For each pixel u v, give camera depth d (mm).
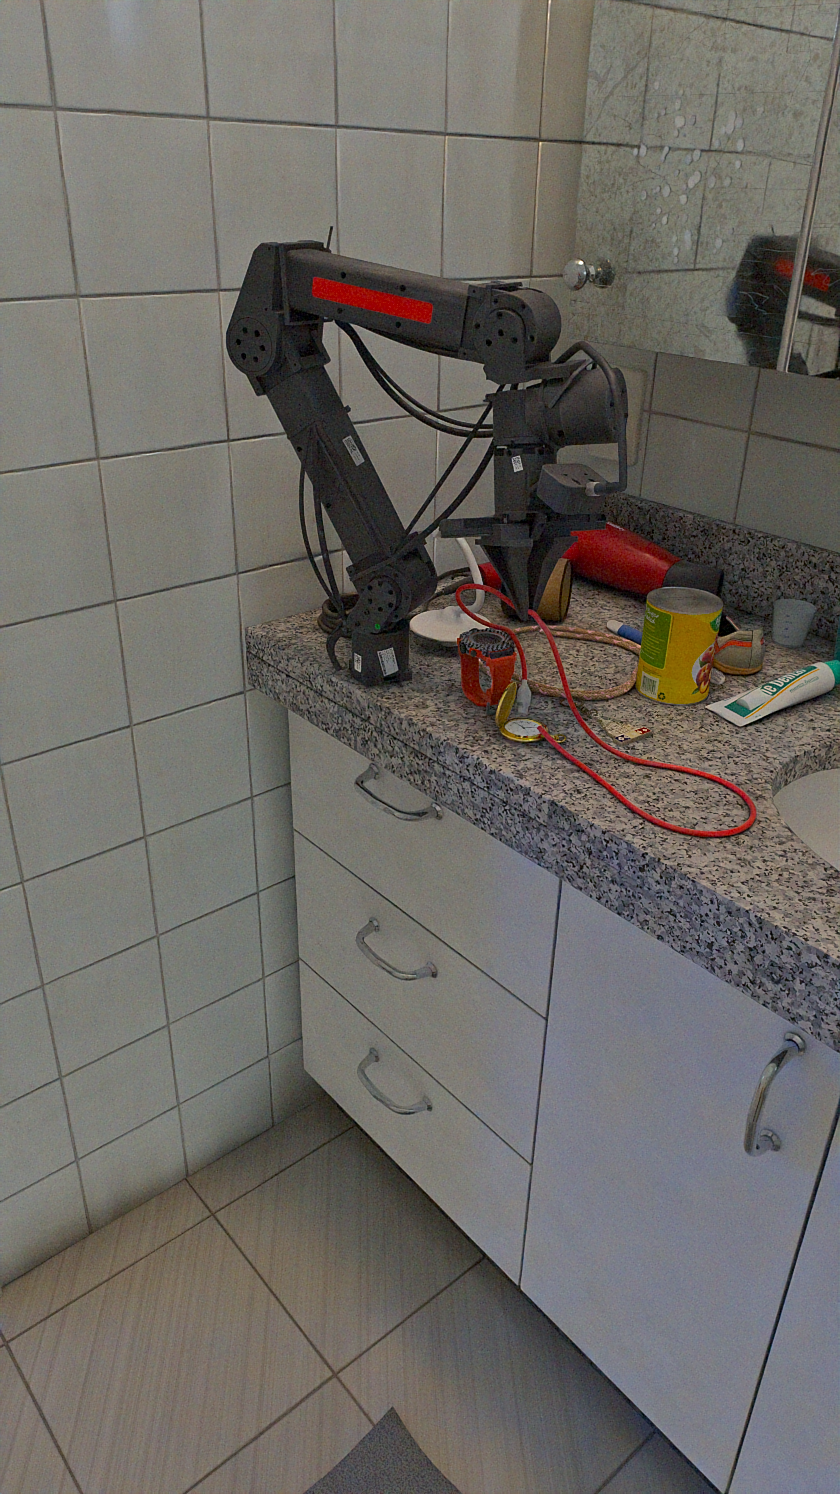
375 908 1296
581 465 899
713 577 1255
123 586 1140
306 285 951
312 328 1023
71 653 1130
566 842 908
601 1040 1031
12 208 931
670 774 951
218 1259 1459
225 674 1272
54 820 1194
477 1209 1322
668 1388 1118
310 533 1276
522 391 908
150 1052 1429
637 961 957
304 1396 1298
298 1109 1689
